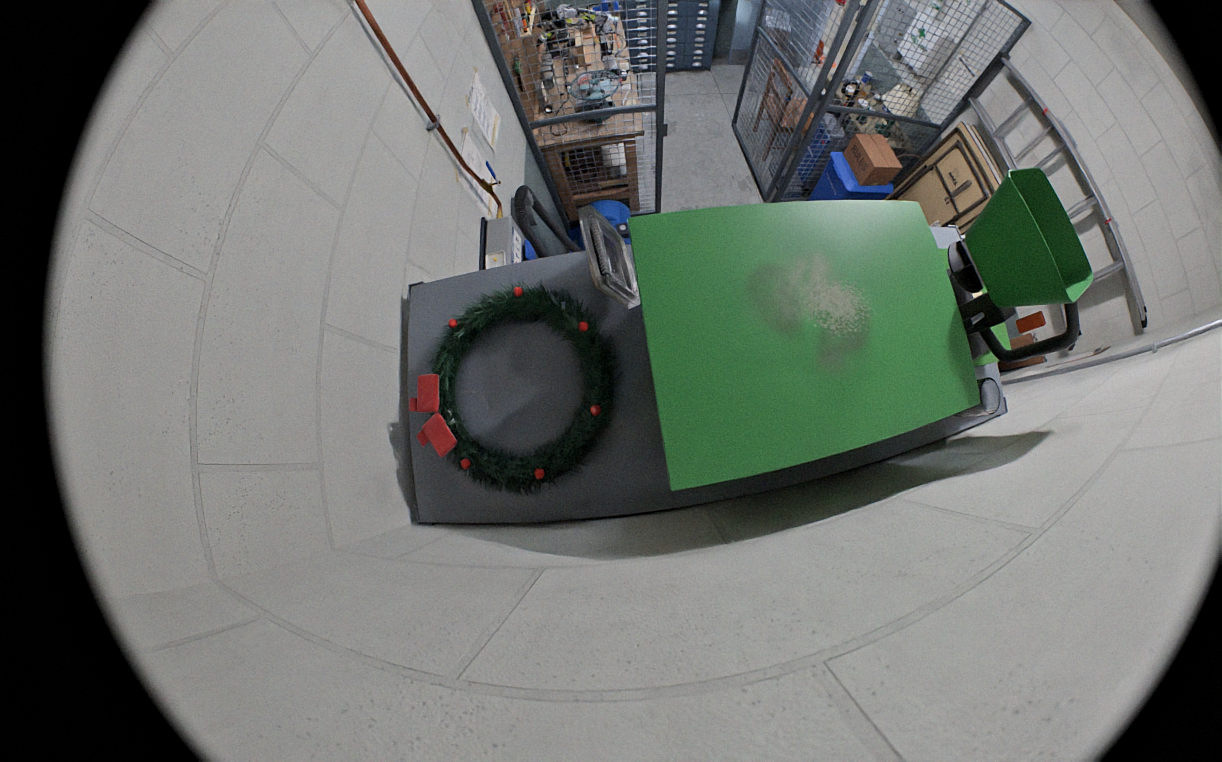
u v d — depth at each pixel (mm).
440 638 169
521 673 142
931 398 318
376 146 491
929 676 80
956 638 94
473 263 957
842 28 1089
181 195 120
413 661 135
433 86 676
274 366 284
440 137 746
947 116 1511
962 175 1483
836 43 1183
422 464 518
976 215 1434
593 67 1933
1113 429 173
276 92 222
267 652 79
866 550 234
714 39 2653
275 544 222
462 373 551
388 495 470
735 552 306
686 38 2623
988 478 268
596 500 509
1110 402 241
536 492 483
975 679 63
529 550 378
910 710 67
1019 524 156
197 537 116
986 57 1000
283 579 187
